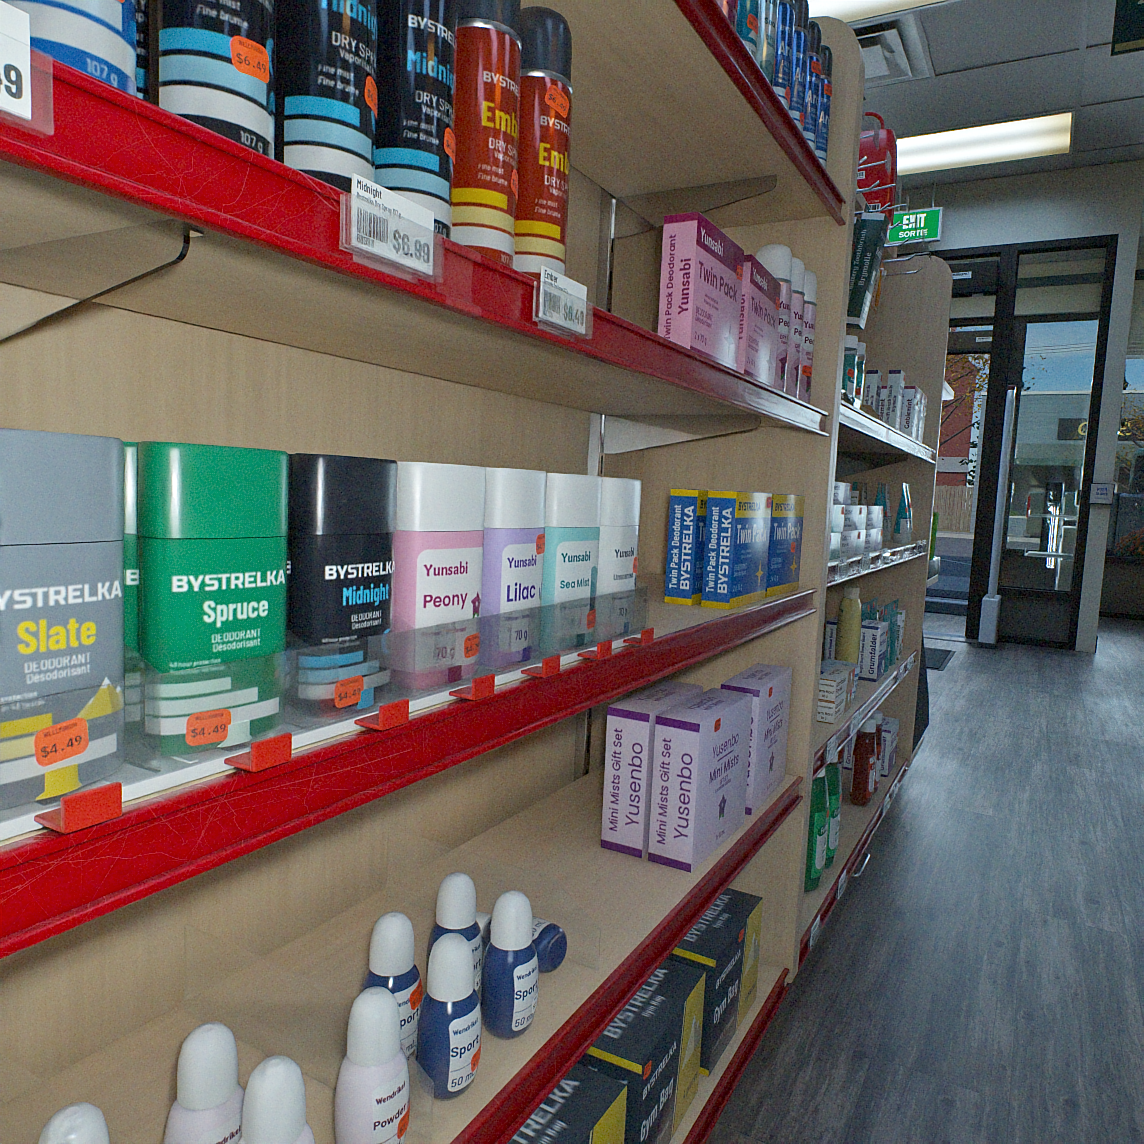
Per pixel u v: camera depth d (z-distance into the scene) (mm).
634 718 930
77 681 298
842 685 1537
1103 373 4938
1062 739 3079
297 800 382
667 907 828
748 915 1119
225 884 694
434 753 467
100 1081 558
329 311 536
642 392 887
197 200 312
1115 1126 1140
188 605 338
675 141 946
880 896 1778
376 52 408
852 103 1147
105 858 304
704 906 891
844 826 1836
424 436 864
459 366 756
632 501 680
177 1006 640
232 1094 456
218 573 346
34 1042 568
